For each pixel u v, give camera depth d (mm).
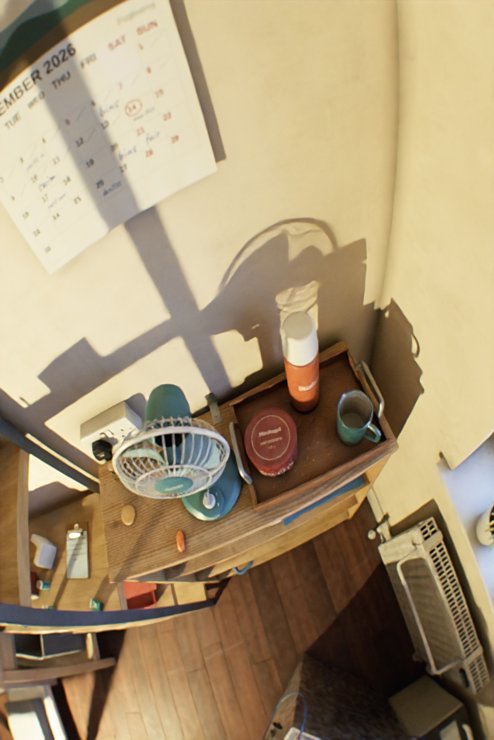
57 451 716
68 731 1029
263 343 708
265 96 345
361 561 1296
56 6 170
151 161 348
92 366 570
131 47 241
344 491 878
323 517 1118
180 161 362
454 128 298
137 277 478
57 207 335
